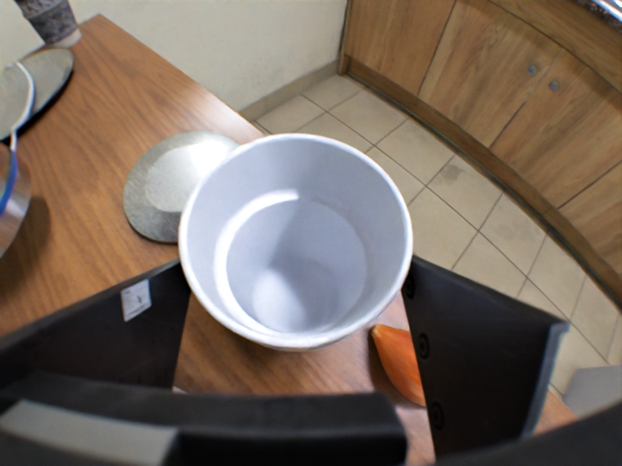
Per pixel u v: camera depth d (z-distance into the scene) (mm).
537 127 887
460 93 1044
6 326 172
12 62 415
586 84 652
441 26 892
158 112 272
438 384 70
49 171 236
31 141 252
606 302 1035
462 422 56
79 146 250
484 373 50
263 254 183
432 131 1340
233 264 141
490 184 1237
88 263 202
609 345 950
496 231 1135
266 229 159
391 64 1184
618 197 773
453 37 892
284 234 174
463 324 60
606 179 778
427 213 1140
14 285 187
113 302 53
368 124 1318
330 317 195
